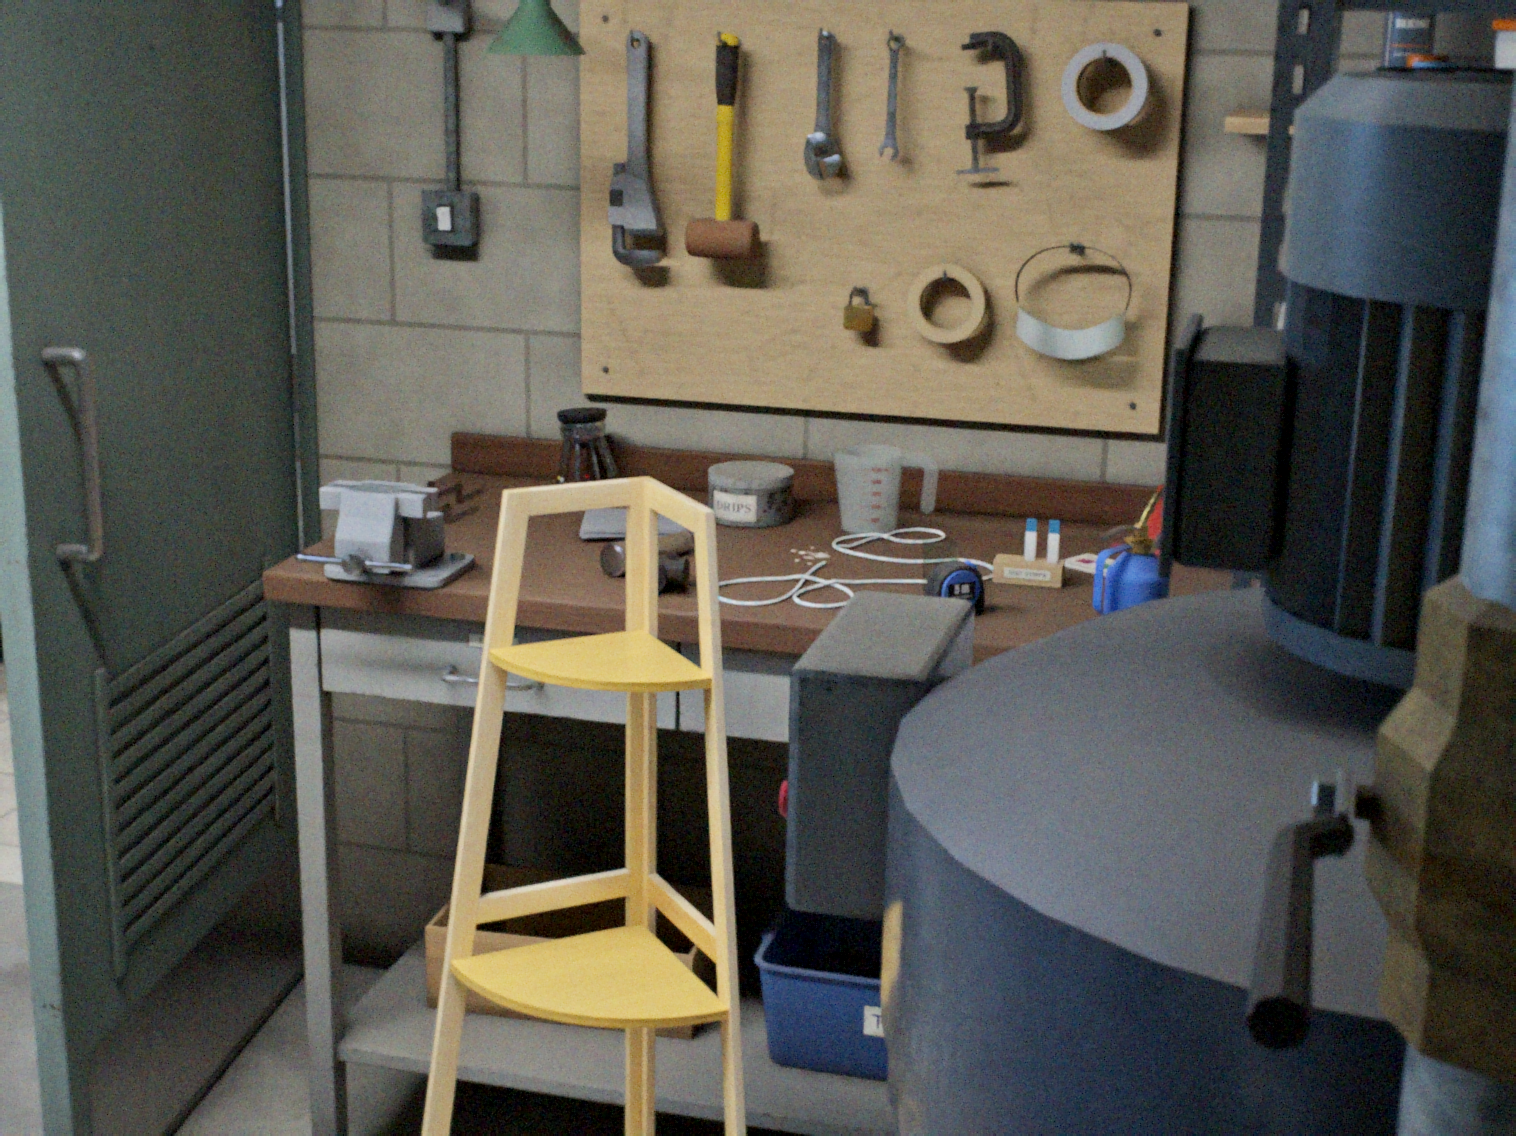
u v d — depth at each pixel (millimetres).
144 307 2870
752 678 2673
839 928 3214
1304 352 951
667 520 3015
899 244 3086
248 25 3156
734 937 2396
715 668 2348
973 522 3111
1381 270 897
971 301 3079
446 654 2779
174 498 3001
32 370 2578
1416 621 927
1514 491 614
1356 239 904
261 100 3221
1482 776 620
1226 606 1144
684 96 3113
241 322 3197
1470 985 643
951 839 937
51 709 2678
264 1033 3442
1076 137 2980
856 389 3159
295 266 3364
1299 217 945
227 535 3194
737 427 3245
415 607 2743
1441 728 634
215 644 3157
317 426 3433
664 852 3466
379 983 3185
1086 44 2944
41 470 2615
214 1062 3265
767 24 3054
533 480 3315
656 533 2473
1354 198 902
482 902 2509
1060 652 1075
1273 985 532
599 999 2422
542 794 3498
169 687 3023
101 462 2773
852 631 1206
